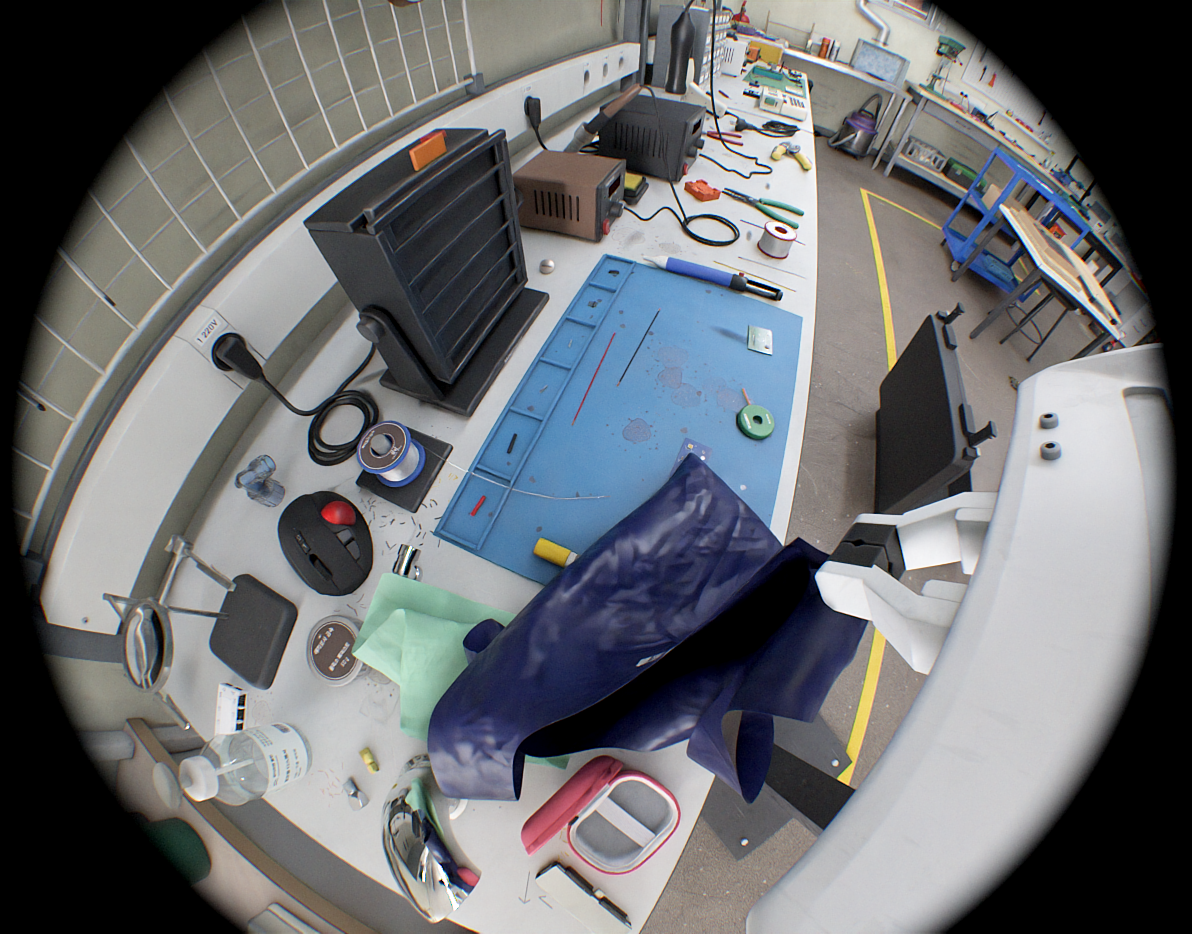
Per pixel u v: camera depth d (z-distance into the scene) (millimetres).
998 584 51
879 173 2421
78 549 158
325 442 374
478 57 433
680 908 667
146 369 219
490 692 177
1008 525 59
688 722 167
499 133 249
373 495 351
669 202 570
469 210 280
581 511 345
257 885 185
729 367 415
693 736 166
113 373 205
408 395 388
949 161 2057
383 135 385
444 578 320
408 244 227
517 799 194
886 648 958
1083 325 1872
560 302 457
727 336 435
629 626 257
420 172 212
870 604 86
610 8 629
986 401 1370
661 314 447
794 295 479
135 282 196
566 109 747
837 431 1267
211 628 285
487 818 239
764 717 178
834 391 1341
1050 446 61
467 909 200
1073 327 1812
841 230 1863
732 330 440
